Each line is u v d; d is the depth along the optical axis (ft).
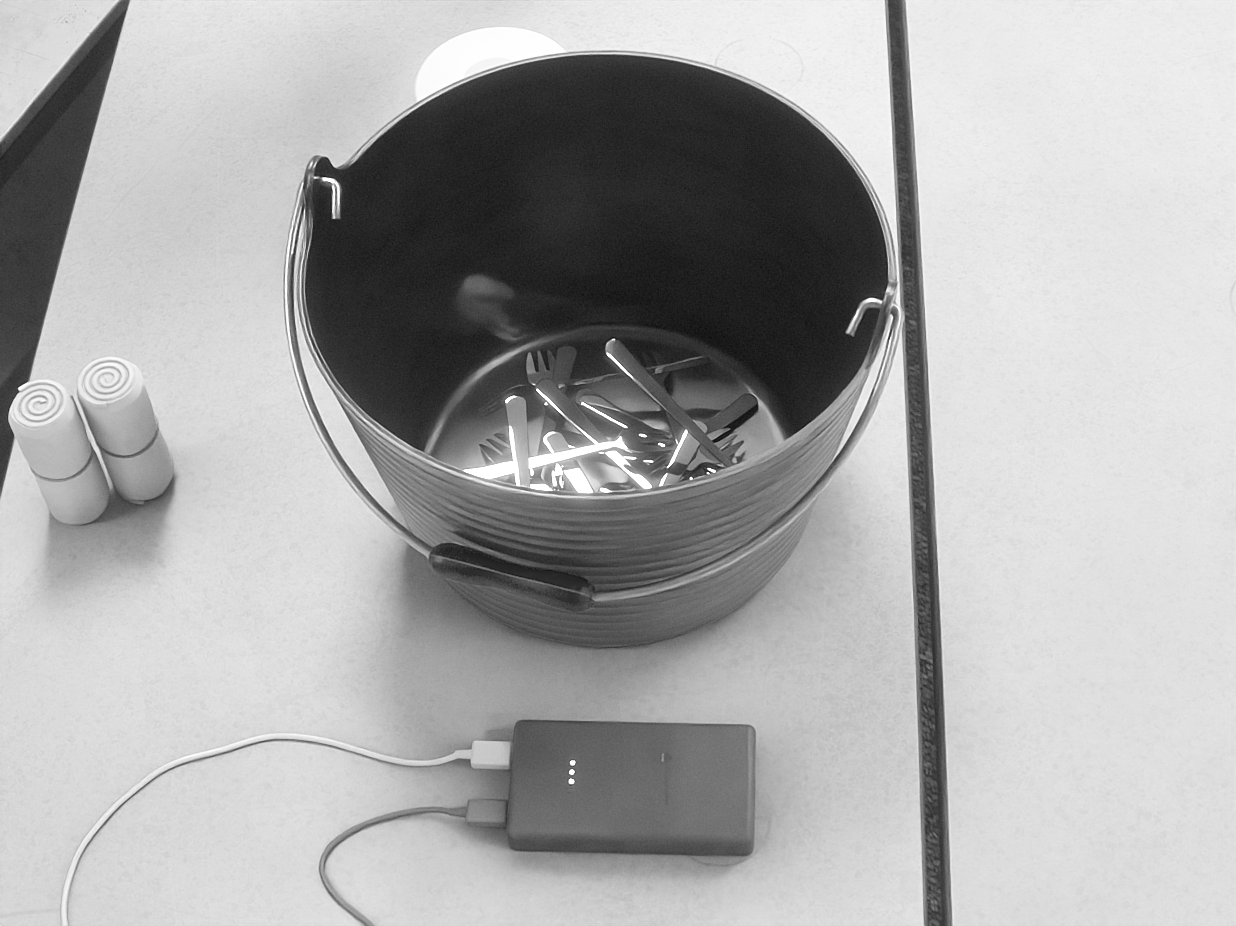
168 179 5.023
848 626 4.272
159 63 5.253
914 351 7.717
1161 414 4.549
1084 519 4.401
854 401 3.836
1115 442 4.511
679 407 4.334
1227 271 4.773
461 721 4.174
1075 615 4.271
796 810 4.044
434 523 3.927
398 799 4.080
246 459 4.548
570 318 4.666
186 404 4.637
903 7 5.303
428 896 3.963
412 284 4.340
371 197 4.132
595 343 4.681
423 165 4.208
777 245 4.315
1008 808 4.032
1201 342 4.658
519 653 4.258
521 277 4.542
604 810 3.970
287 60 5.241
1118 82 5.123
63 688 4.237
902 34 5.272
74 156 7.277
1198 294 4.737
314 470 4.527
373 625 4.304
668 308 4.625
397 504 4.124
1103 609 4.276
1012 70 5.153
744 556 3.781
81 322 4.780
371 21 5.311
